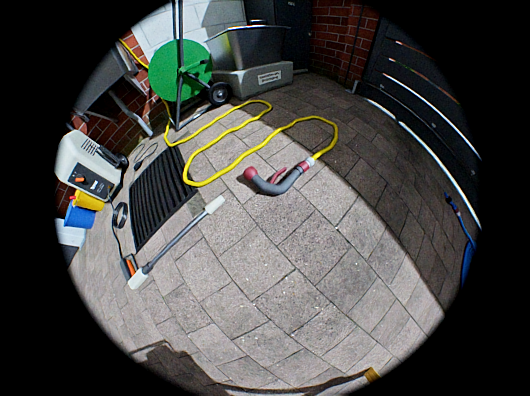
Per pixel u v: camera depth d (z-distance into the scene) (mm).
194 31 327
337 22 329
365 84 568
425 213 296
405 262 246
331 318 225
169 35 255
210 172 454
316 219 355
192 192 425
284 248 331
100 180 327
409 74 256
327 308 242
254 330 229
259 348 196
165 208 408
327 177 408
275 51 491
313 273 294
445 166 335
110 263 295
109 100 275
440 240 224
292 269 305
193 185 421
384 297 215
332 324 214
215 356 172
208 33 394
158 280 290
